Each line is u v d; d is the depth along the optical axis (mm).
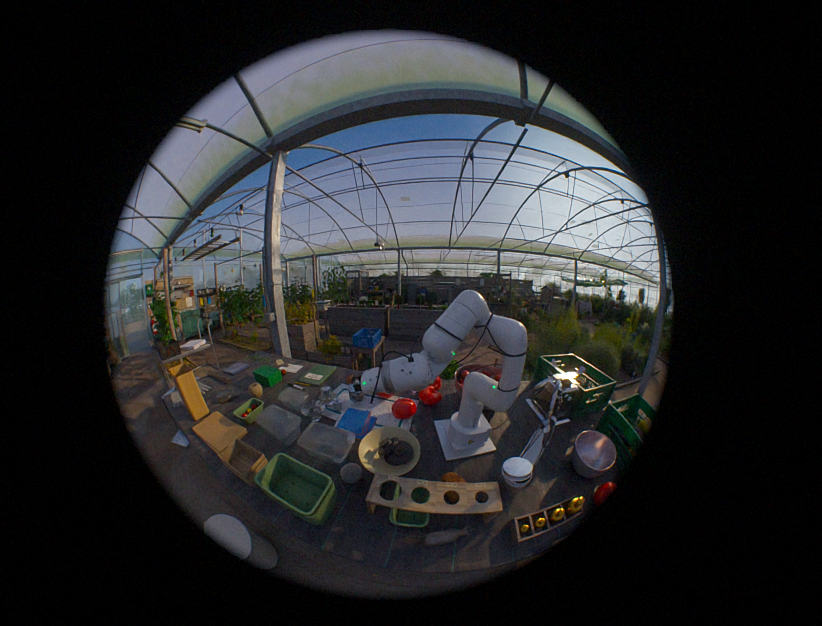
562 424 464
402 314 3749
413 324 3734
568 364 771
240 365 1022
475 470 399
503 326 357
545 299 6041
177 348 1261
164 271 1321
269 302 1234
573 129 361
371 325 3976
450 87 529
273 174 1030
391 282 8628
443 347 352
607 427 275
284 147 964
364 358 2938
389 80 540
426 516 251
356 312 4003
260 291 3120
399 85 574
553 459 334
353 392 742
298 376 984
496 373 817
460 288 7855
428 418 667
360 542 205
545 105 355
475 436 475
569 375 494
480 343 3531
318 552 368
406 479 328
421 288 7923
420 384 341
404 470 396
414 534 227
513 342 332
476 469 402
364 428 605
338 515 276
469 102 569
